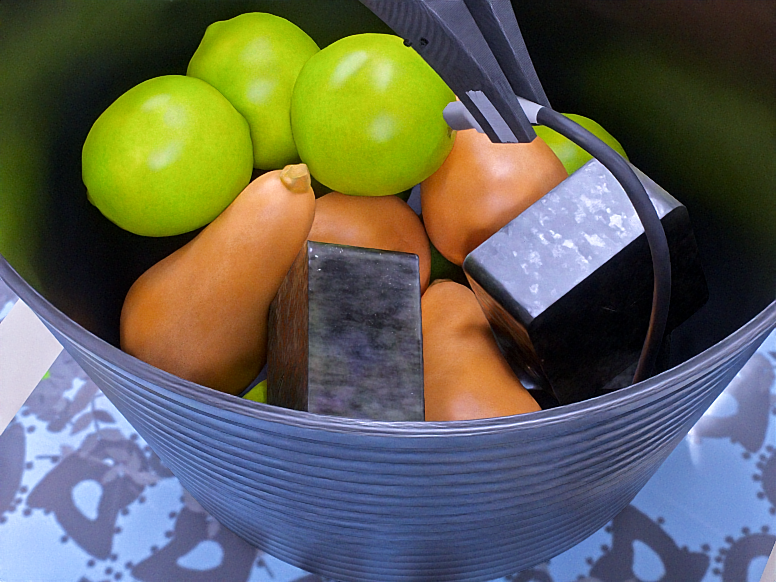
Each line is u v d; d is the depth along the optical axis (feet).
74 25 1.955
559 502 1.695
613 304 1.863
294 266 1.842
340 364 1.722
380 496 1.569
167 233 1.964
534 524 1.762
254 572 2.073
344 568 1.936
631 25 2.128
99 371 1.534
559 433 1.411
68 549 2.098
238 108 2.037
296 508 1.680
